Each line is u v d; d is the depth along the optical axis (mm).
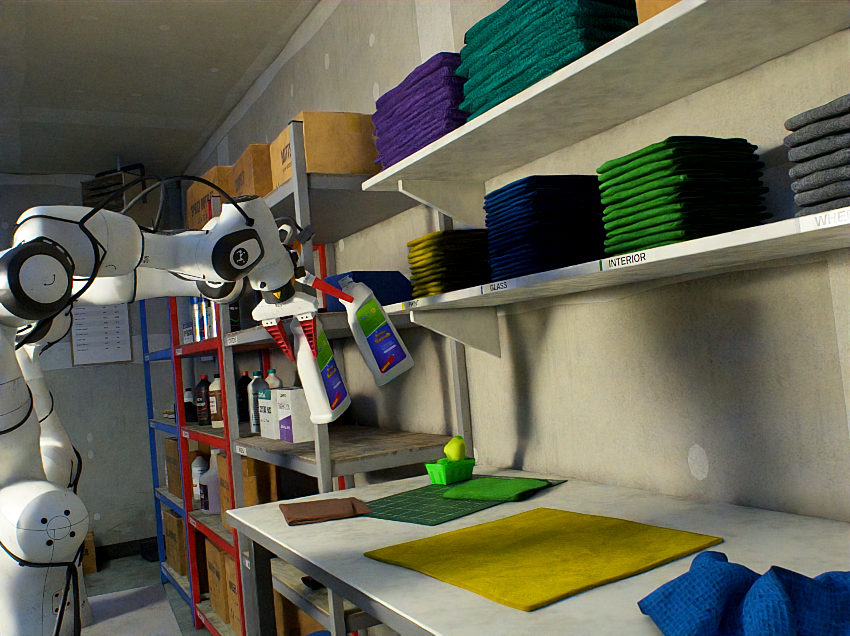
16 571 981
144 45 3189
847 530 1135
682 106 1425
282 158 2284
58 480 1522
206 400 3505
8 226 4870
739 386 1351
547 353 1831
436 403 2325
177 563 4074
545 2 1333
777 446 1289
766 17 1070
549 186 1441
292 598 2213
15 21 2857
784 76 1235
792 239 967
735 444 1365
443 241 1737
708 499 1426
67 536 979
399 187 1911
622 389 1613
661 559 1069
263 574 1727
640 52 1168
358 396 2844
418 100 1747
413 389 2452
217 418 3307
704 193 1129
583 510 1437
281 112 3417
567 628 860
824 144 905
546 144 1680
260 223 1410
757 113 1284
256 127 3757
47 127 4099
